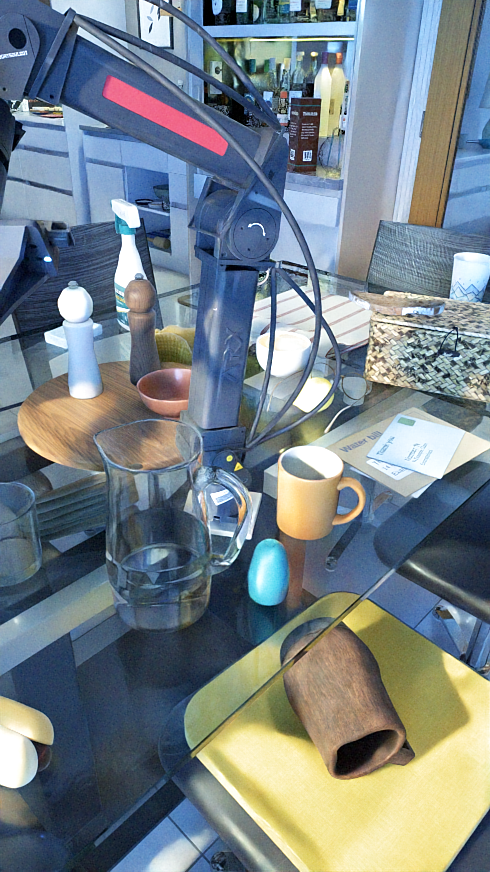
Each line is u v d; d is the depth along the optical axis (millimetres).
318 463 806
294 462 804
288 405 655
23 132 509
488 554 1193
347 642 813
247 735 836
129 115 515
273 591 672
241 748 820
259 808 754
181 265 4338
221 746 822
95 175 4555
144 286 980
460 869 722
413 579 1182
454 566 1163
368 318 1467
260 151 577
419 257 1763
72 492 778
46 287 1608
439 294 1751
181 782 816
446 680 917
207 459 727
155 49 482
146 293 981
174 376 1019
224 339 665
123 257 1314
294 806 757
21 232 429
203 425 711
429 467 923
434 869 700
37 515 766
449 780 788
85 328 964
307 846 718
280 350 1152
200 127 548
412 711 872
